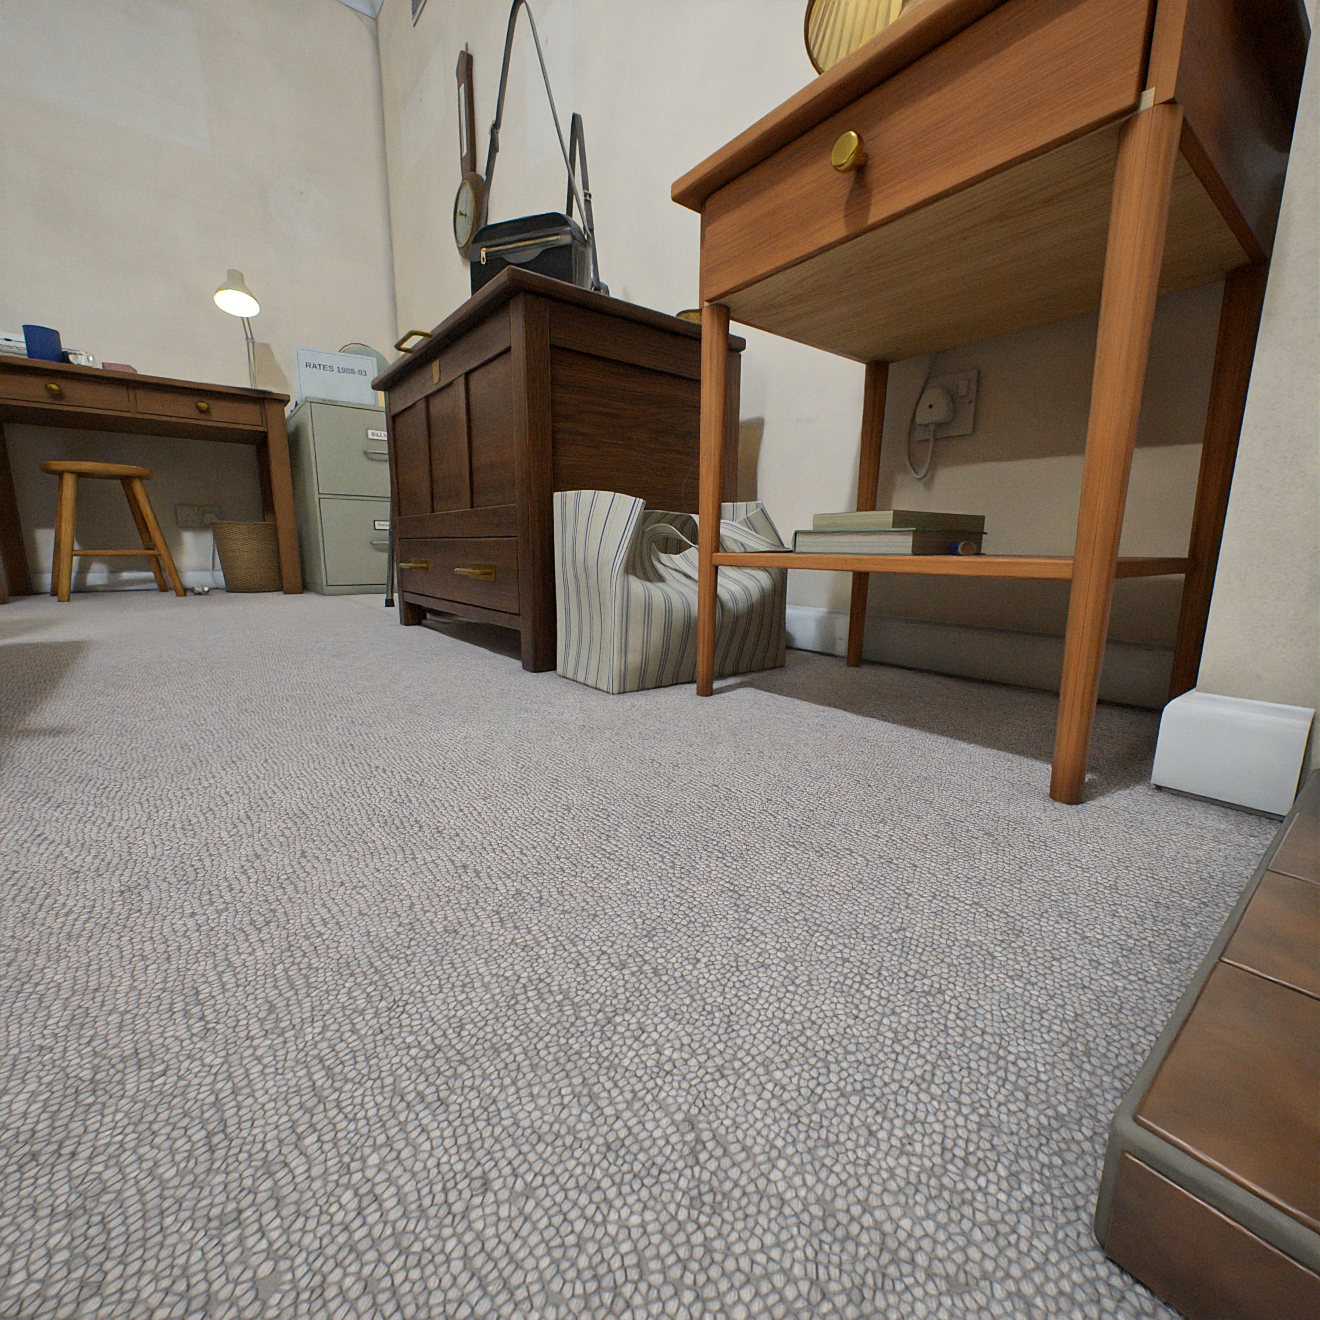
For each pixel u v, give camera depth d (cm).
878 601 101.9
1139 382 40.7
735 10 112.1
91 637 123.3
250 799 46.1
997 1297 15.8
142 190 225.9
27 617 154.7
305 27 248.1
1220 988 20.7
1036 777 51.9
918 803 46.4
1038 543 82.0
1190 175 44.8
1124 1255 16.2
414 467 128.7
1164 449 70.6
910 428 93.3
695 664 86.6
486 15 185.9
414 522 130.5
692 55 121.6
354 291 272.4
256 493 261.2
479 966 28.0
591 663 83.7
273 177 248.9
